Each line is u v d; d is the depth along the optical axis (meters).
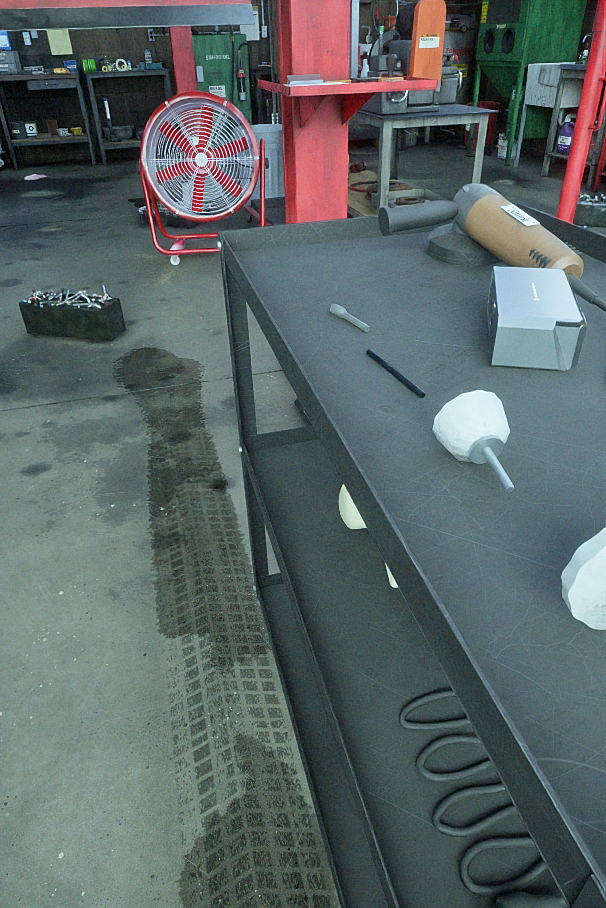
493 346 0.575
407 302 0.721
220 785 1.107
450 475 0.436
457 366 0.578
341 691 0.703
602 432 0.477
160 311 3.077
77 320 2.762
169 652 1.352
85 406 2.286
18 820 1.066
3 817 1.071
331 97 1.883
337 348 0.619
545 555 0.367
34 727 1.211
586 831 0.240
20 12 0.993
